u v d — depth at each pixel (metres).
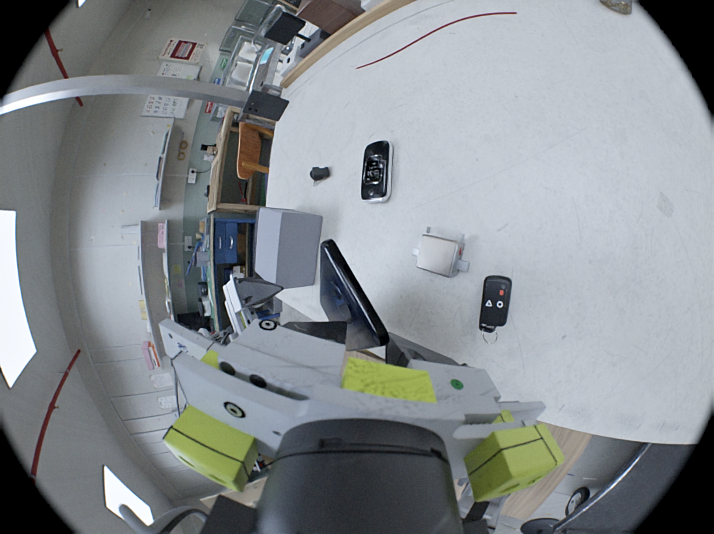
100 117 0.865
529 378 0.186
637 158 0.071
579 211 0.144
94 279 1.223
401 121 0.299
